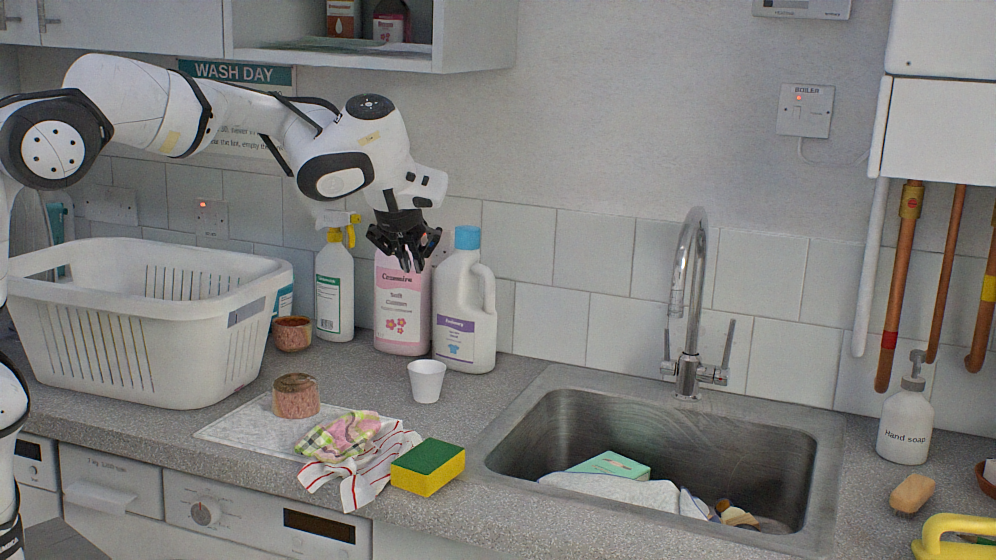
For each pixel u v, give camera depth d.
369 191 1.455
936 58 1.212
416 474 1.297
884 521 1.291
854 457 1.481
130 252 1.799
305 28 1.756
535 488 1.334
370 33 1.790
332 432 1.413
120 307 1.459
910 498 1.286
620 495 1.483
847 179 1.569
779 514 1.609
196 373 1.516
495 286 1.845
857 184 1.565
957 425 1.588
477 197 1.824
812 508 1.313
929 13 1.202
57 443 1.600
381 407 1.590
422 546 1.345
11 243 2.018
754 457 1.610
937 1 1.196
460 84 1.782
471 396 1.652
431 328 1.920
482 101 1.773
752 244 1.642
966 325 1.546
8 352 1.761
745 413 1.625
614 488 1.511
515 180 1.787
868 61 1.515
